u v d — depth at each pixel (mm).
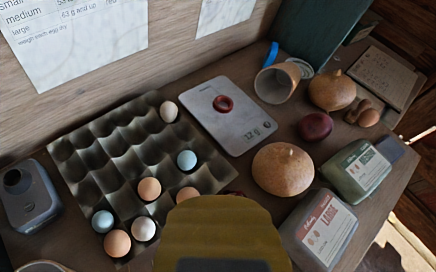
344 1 477
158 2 375
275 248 137
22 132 411
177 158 459
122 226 365
